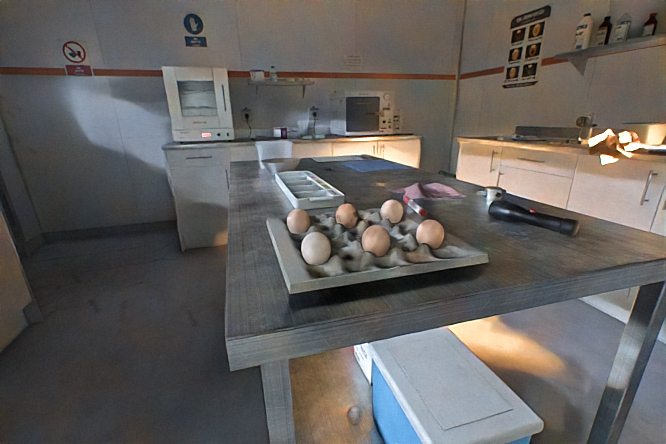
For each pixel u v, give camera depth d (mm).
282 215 801
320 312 404
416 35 3504
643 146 1608
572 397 1363
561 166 2021
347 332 403
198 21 2925
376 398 986
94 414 1321
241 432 1235
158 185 3272
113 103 2948
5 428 1269
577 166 1927
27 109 2793
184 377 1501
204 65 3050
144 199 3277
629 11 2042
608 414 707
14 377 1521
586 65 2434
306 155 2953
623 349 662
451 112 3910
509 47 3062
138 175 3193
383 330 419
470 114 3669
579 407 1317
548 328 1800
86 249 3014
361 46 3385
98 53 2804
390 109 3088
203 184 2785
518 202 882
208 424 1269
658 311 605
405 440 809
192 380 1484
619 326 1808
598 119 2396
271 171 1334
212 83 3004
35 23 2633
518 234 650
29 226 2952
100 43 2786
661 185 1558
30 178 2956
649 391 1389
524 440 729
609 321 1852
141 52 2885
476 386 810
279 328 376
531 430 713
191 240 2973
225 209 2906
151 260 2753
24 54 2674
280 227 629
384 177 1260
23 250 2855
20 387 1463
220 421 1281
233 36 3040
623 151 1637
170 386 1452
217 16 2955
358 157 1834
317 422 1041
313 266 474
